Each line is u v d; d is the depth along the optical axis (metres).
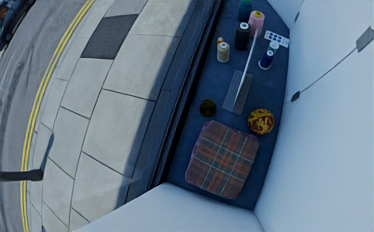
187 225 0.257
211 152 0.422
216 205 0.408
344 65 0.160
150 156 0.475
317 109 0.243
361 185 0.093
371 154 0.089
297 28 0.395
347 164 0.130
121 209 0.237
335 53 0.185
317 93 0.251
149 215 0.252
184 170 0.492
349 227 0.084
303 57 0.340
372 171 0.081
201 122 0.505
